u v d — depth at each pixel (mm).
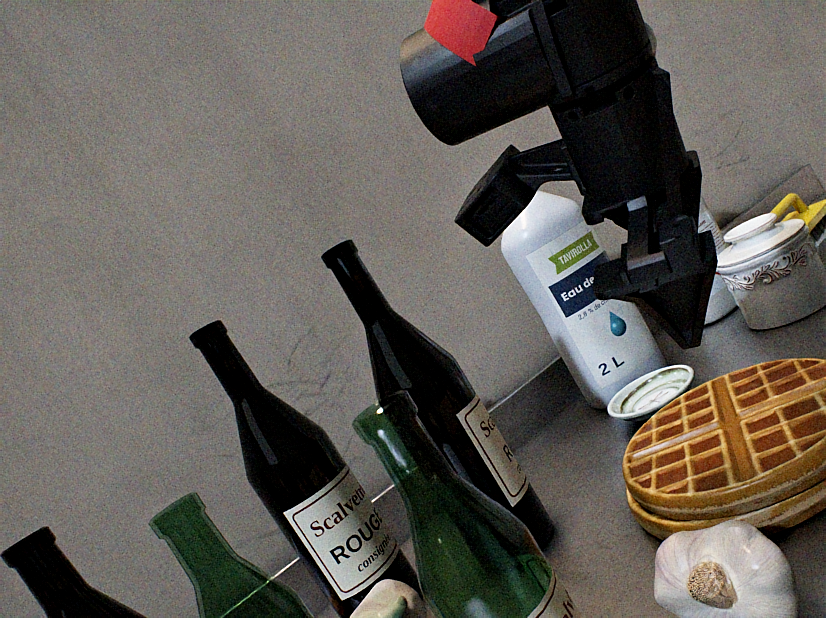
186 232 612
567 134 301
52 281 554
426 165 746
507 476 474
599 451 594
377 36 740
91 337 562
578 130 293
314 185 679
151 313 587
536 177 324
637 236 280
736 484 352
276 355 635
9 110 558
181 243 608
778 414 397
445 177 756
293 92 682
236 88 654
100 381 561
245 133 652
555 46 265
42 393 539
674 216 291
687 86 984
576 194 847
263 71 670
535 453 683
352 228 692
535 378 754
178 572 568
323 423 647
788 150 1084
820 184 1114
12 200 549
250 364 622
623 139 287
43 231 556
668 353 747
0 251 540
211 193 628
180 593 566
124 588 547
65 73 582
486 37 274
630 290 291
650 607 355
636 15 270
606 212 337
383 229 709
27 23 574
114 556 547
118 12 611
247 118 655
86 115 585
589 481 547
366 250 696
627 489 456
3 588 509
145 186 600
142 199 597
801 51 1145
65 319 555
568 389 774
